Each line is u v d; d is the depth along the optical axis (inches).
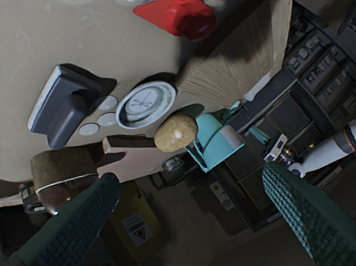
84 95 5.51
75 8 3.18
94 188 2.69
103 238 55.65
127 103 8.09
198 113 16.40
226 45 7.88
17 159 5.67
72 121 4.77
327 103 68.70
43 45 3.36
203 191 107.62
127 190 70.09
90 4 3.39
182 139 11.78
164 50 6.99
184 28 4.91
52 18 2.92
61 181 6.70
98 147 10.18
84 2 3.21
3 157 4.77
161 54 7.10
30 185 7.70
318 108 51.08
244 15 6.66
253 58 11.05
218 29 7.52
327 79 68.17
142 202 71.40
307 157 14.13
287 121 74.41
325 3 27.96
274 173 2.86
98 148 10.17
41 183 5.97
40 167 6.34
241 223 91.59
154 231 63.11
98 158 10.07
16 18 2.04
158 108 10.09
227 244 94.41
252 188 82.16
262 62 12.73
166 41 6.57
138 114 9.55
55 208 5.85
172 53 7.45
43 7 2.45
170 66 8.20
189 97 12.40
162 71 8.18
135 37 5.51
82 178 7.76
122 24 4.70
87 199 2.35
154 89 8.52
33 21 2.54
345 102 54.19
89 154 9.42
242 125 66.61
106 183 3.06
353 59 48.40
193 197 111.21
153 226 64.98
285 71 57.16
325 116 47.71
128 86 7.61
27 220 35.80
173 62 8.06
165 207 103.76
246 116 65.87
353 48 43.44
